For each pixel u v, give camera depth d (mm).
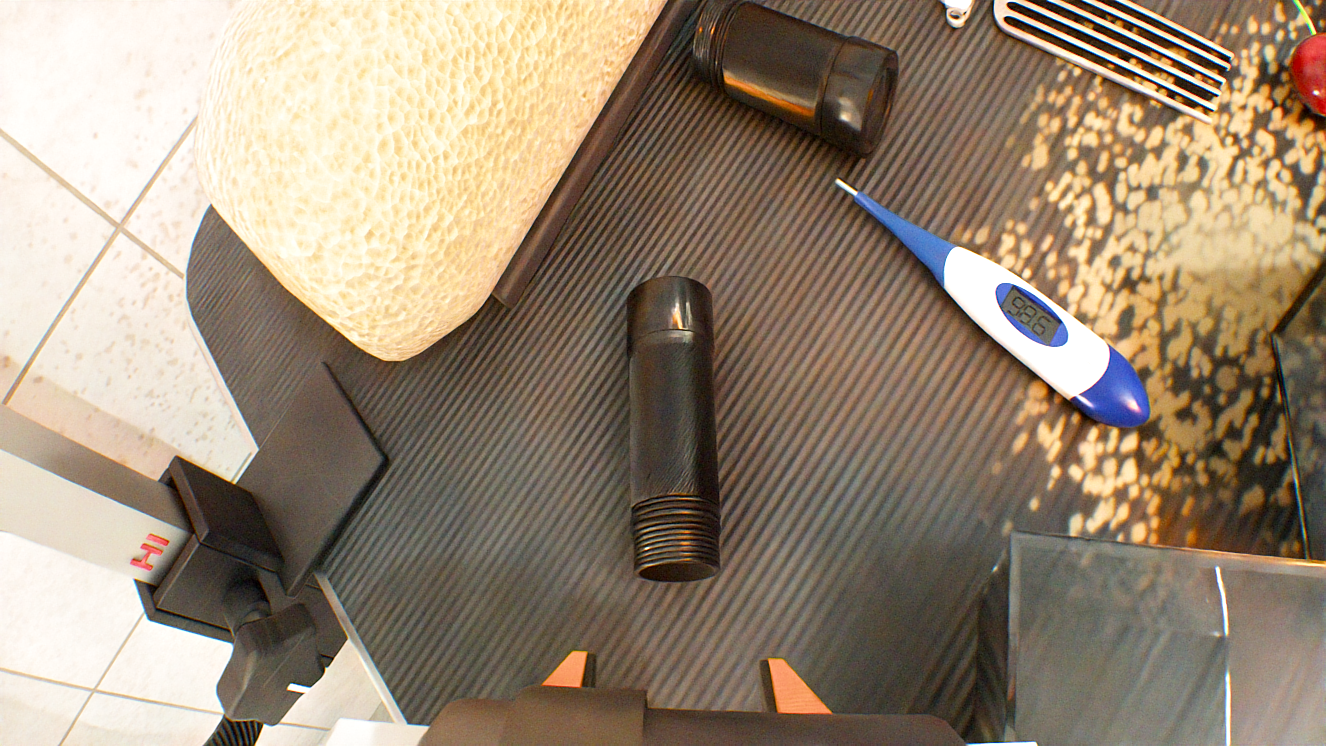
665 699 255
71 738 611
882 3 322
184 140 488
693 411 256
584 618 273
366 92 233
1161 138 264
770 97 298
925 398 261
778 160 312
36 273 447
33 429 234
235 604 294
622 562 275
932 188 286
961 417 255
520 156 267
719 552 254
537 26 257
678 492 245
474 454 310
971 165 284
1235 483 220
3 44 382
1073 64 284
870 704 235
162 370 545
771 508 265
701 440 254
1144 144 265
